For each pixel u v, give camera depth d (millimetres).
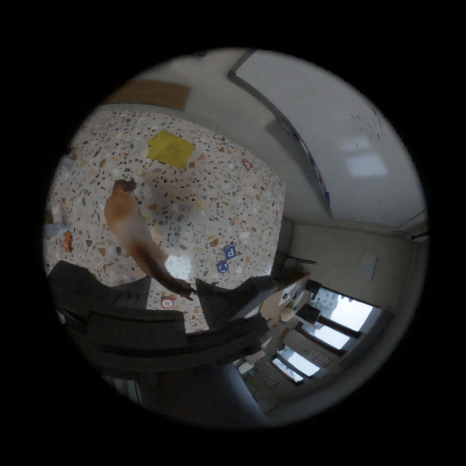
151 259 92
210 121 266
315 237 1716
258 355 1225
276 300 776
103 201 116
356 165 212
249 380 1511
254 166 365
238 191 346
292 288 944
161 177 202
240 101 159
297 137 239
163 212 227
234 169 319
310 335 1302
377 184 188
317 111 103
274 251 535
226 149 283
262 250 474
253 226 415
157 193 207
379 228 537
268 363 1731
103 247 133
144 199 190
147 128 120
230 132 335
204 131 222
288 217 1801
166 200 225
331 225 1372
